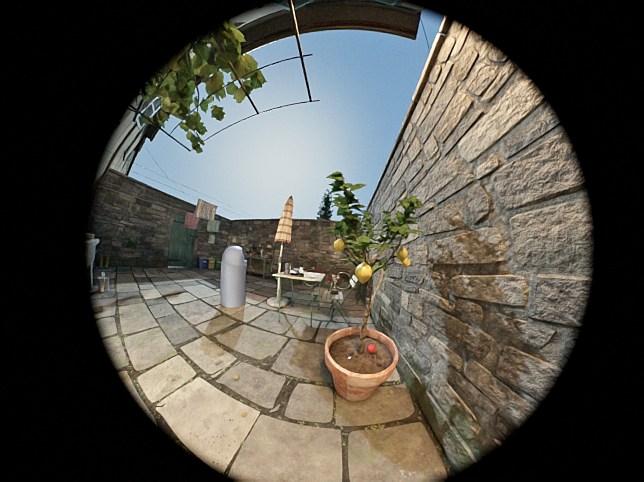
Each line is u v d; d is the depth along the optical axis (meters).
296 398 0.390
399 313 0.944
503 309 0.162
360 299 2.790
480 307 0.253
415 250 0.843
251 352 0.680
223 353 0.528
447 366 0.290
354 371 0.440
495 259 0.225
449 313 0.414
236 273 1.440
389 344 0.636
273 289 2.766
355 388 0.389
